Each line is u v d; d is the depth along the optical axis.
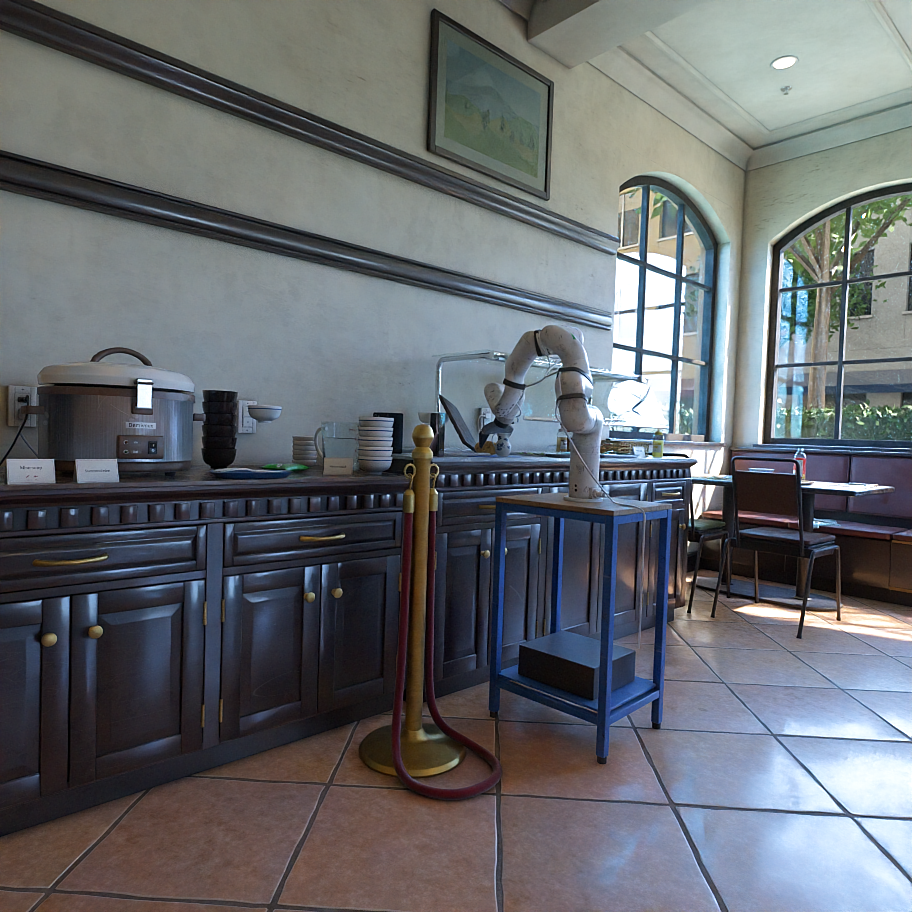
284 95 2.473
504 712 2.221
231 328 2.377
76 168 2.020
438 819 1.589
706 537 3.706
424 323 2.989
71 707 1.504
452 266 3.088
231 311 2.374
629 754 1.953
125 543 1.569
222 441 2.136
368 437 2.102
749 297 5.083
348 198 2.684
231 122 2.341
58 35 1.940
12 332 1.928
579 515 1.937
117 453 1.623
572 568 2.741
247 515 1.777
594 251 3.834
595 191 3.813
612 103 3.885
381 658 2.113
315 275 2.598
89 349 2.068
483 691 2.397
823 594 4.178
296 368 2.561
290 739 1.951
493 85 3.196
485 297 3.234
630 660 2.122
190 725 1.693
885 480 4.336
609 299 3.958
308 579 1.909
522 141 3.355
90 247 2.056
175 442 1.744
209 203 2.301
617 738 2.055
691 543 4.801
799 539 3.349
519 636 2.534
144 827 1.518
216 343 2.342
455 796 1.667
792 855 1.496
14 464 1.415
